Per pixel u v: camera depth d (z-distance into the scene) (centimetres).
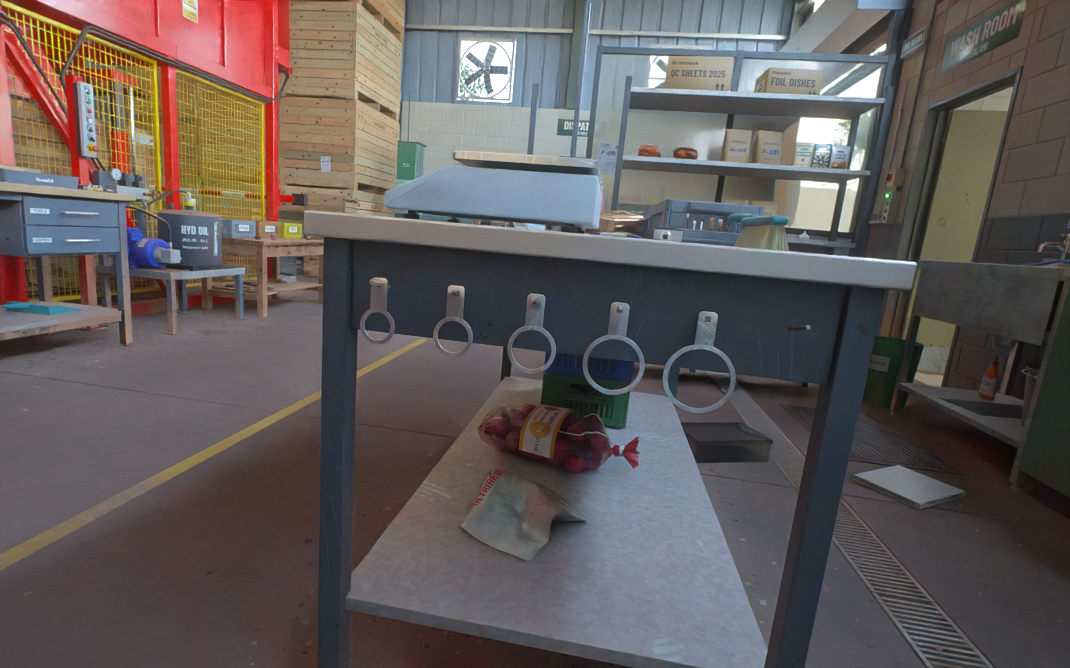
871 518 182.3
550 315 75.4
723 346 72.2
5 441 183.5
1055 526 188.2
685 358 73.3
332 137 767.5
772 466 219.7
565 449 141.9
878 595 140.2
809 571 74.4
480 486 133.2
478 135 900.9
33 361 272.2
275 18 514.8
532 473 142.9
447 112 902.7
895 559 158.1
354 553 138.7
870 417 298.7
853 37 524.1
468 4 878.9
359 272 79.0
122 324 312.9
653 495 136.4
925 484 208.9
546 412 151.8
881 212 467.0
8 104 300.7
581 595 95.8
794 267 66.1
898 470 220.8
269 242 427.4
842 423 70.2
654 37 841.9
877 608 134.9
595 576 101.5
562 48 869.6
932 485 208.5
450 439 218.6
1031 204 301.4
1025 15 322.9
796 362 71.0
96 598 115.4
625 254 69.1
